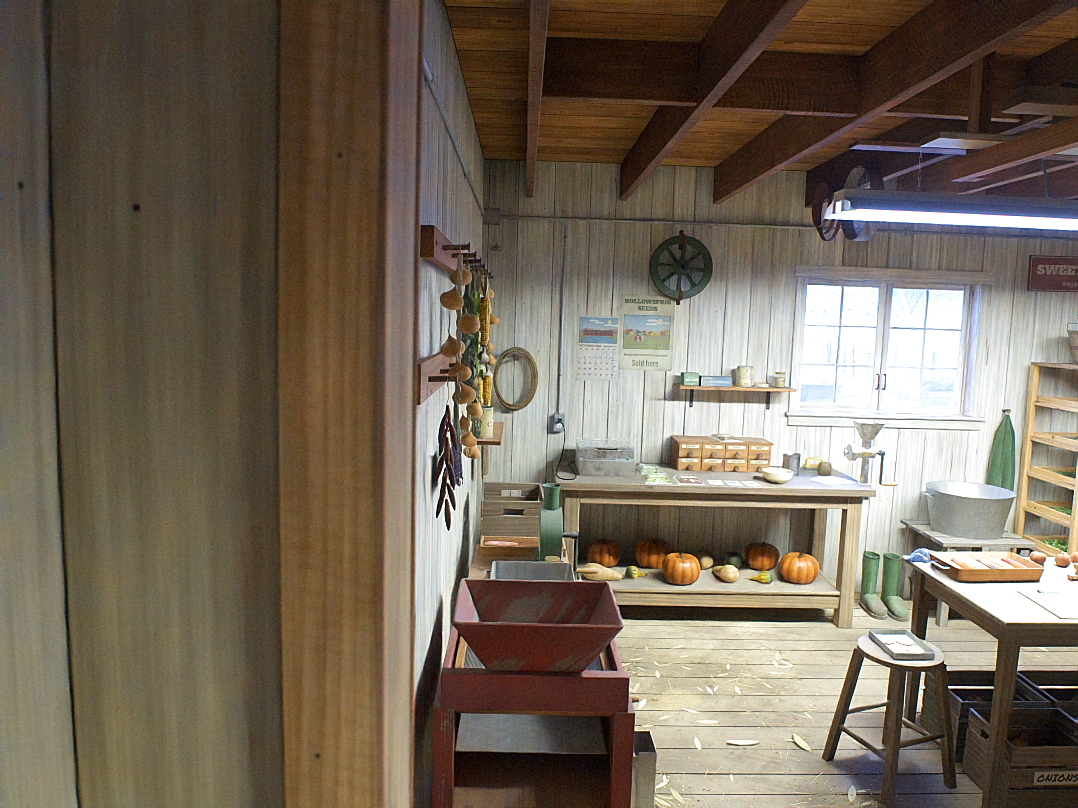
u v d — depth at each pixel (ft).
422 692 7.950
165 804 1.614
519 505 13.078
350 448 1.482
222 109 1.461
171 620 1.569
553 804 7.147
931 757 10.877
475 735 7.788
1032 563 10.809
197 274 1.494
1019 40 8.534
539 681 6.754
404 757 1.927
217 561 1.557
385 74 1.414
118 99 1.455
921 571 11.075
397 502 1.722
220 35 1.446
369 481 1.489
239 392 1.520
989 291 16.954
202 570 1.559
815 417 17.200
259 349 1.512
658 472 16.065
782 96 9.327
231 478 1.539
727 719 11.872
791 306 16.977
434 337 8.222
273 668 1.584
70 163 1.467
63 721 1.569
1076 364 16.119
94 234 1.482
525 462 17.260
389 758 1.689
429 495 8.155
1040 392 17.280
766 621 15.849
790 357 17.100
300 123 1.414
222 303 1.501
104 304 1.497
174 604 1.566
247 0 1.440
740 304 16.954
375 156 1.423
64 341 1.504
